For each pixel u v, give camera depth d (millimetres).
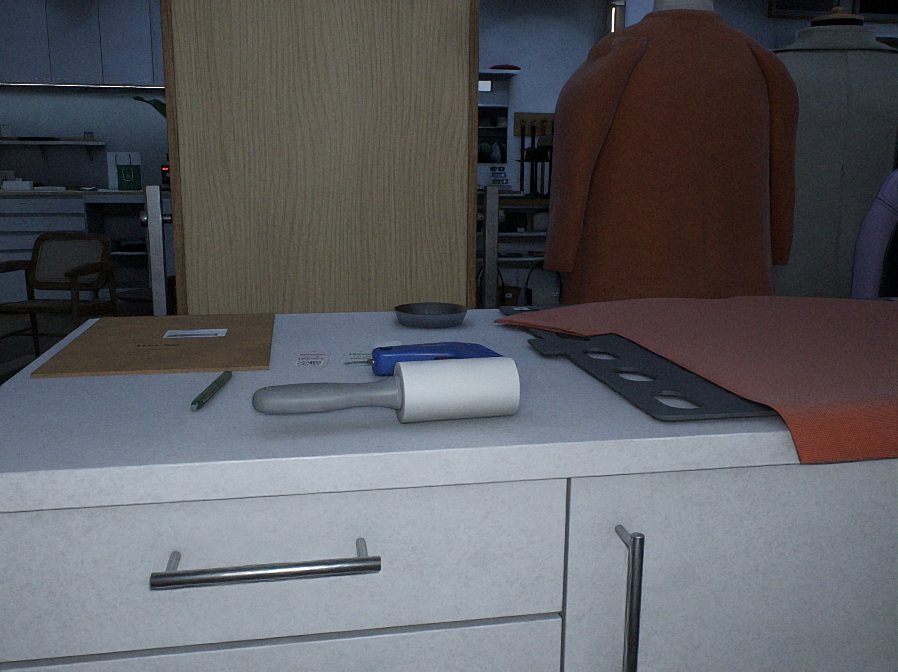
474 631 694
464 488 668
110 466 605
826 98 2122
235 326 1114
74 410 742
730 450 691
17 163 6763
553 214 1627
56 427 694
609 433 687
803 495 726
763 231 1646
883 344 985
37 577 620
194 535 636
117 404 762
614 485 691
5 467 601
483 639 697
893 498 743
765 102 1626
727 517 717
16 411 738
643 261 1573
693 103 1553
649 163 1556
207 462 615
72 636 633
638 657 727
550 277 5666
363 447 649
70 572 624
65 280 4704
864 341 1002
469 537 677
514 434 683
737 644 743
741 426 709
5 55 6181
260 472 623
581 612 709
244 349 975
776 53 2173
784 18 7685
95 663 641
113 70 6331
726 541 721
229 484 621
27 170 6786
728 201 1597
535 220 5419
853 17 2133
